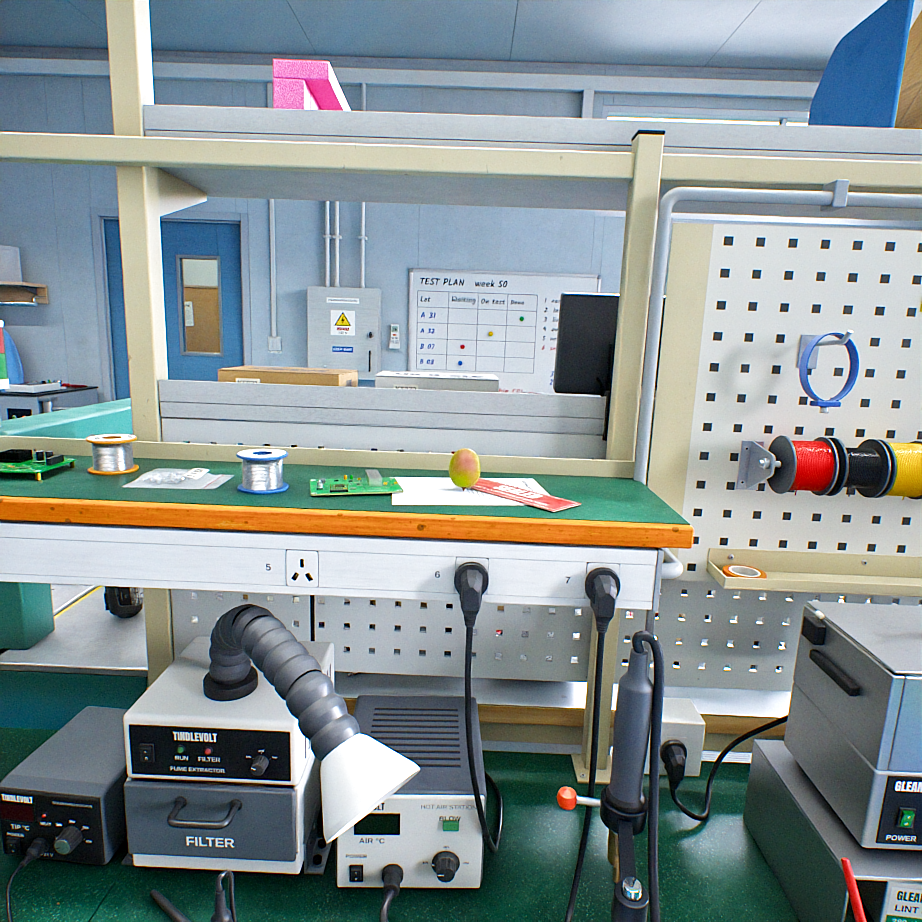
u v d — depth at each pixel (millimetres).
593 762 643
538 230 3898
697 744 834
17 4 3265
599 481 797
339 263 3963
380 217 3905
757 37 3322
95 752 769
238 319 4080
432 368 4061
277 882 711
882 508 828
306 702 556
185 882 707
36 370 4136
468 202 1070
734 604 916
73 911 667
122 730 813
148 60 815
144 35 803
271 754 675
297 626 941
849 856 629
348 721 555
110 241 4005
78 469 757
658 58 3610
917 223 3844
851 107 918
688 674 939
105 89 3801
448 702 849
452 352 4038
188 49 3721
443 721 807
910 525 832
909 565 840
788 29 3227
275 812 678
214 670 707
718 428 813
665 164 760
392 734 777
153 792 677
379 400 867
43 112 3833
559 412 865
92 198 3922
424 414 869
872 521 832
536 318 3985
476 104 3770
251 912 674
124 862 727
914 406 802
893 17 832
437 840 688
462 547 622
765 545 841
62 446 835
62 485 681
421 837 687
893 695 593
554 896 707
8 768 876
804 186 771
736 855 773
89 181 3903
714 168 759
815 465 738
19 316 4071
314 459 831
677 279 779
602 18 3186
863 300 779
